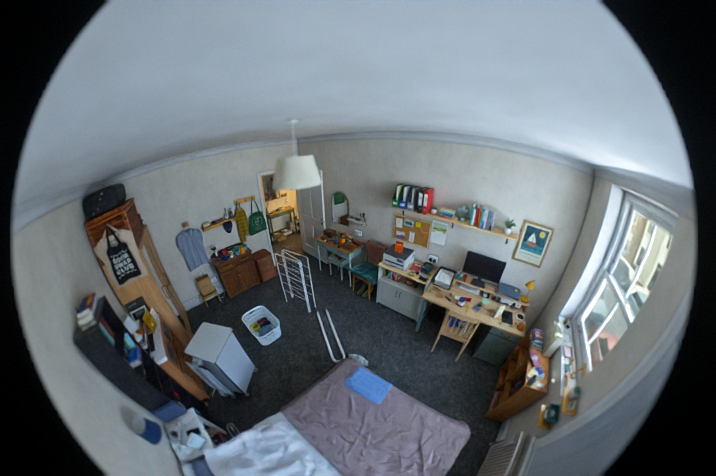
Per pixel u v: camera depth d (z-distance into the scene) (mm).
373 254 3406
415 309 2833
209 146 2084
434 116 1041
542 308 1880
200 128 829
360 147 2983
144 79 157
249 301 3286
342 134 3002
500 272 2097
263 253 3774
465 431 976
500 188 1918
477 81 365
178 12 62
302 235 4746
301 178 1283
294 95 610
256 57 266
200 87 322
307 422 1170
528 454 482
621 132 162
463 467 909
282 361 2274
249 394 1734
